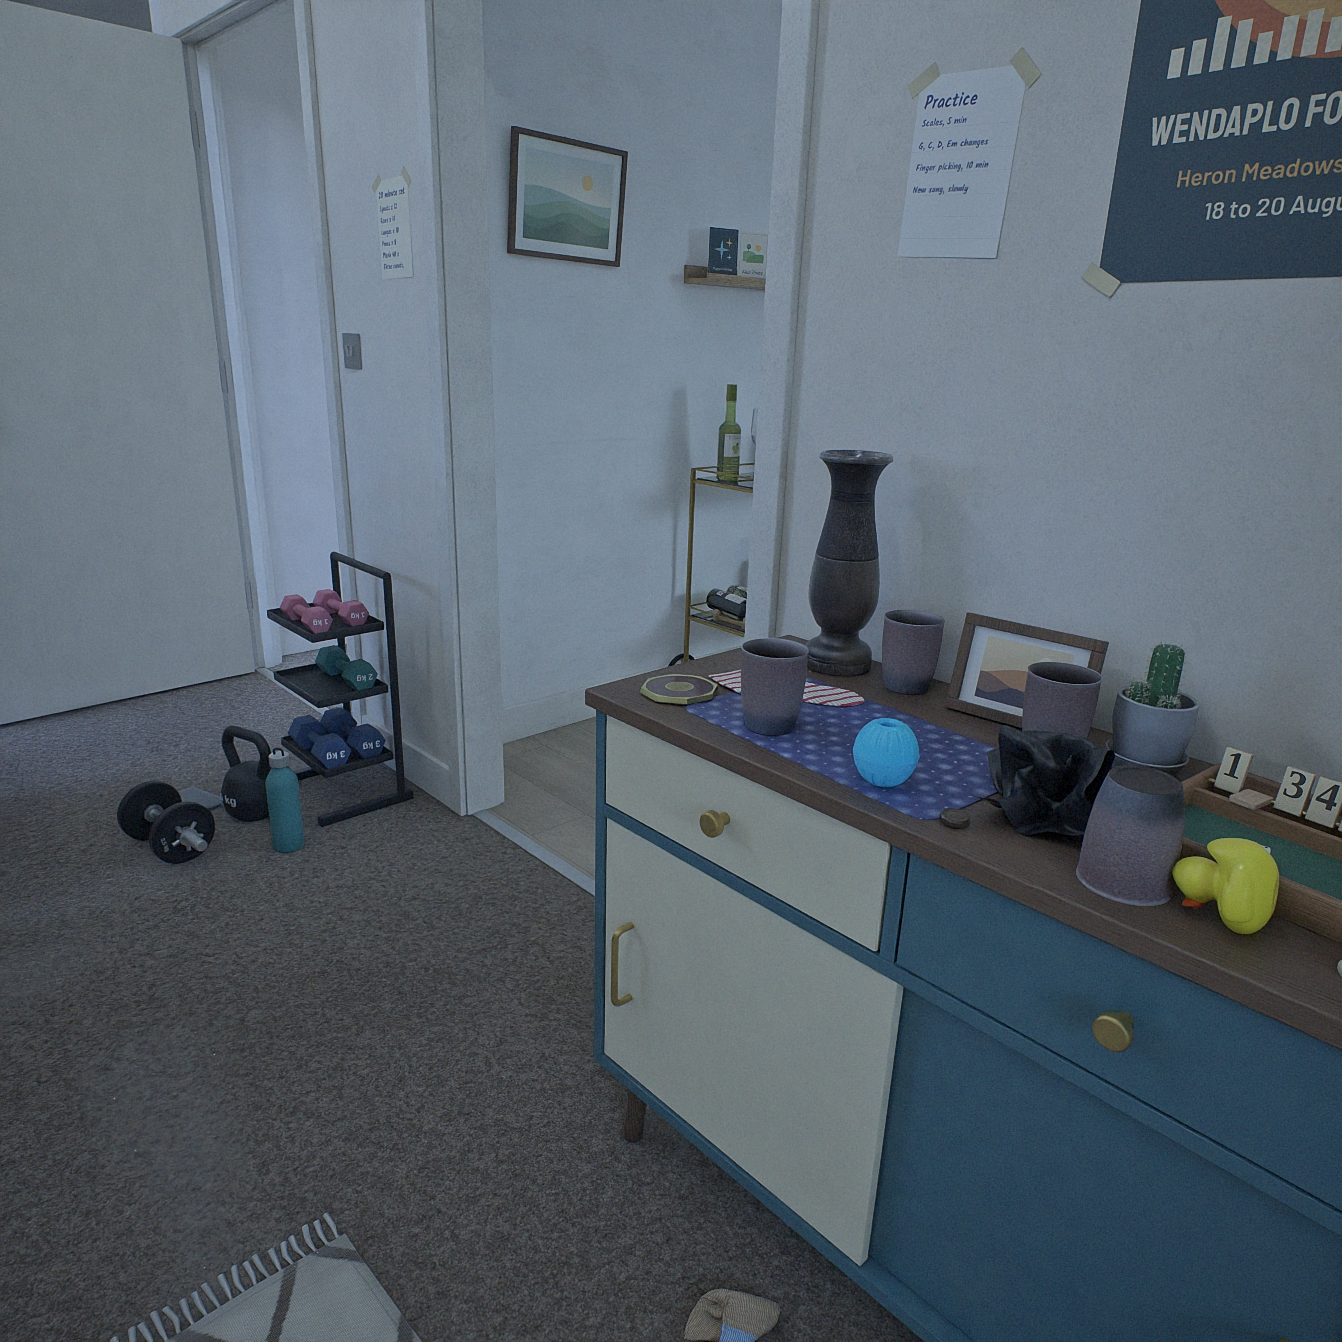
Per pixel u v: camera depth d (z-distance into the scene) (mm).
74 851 2314
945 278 1265
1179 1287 869
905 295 1312
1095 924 817
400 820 2512
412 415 2338
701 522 3359
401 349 2313
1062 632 1164
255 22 2651
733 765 1106
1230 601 1093
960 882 924
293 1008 1807
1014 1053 948
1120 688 1105
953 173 1227
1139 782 828
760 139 3084
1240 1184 809
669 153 2860
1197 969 761
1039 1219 967
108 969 1898
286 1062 1674
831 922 1060
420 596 2496
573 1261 1333
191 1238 1347
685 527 3312
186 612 3296
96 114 2766
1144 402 1117
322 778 2730
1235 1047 763
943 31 1200
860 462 1270
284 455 3549
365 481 2590
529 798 2654
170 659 3298
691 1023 1294
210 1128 1532
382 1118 1563
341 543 2737
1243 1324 832
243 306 3229
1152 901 827
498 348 2645
